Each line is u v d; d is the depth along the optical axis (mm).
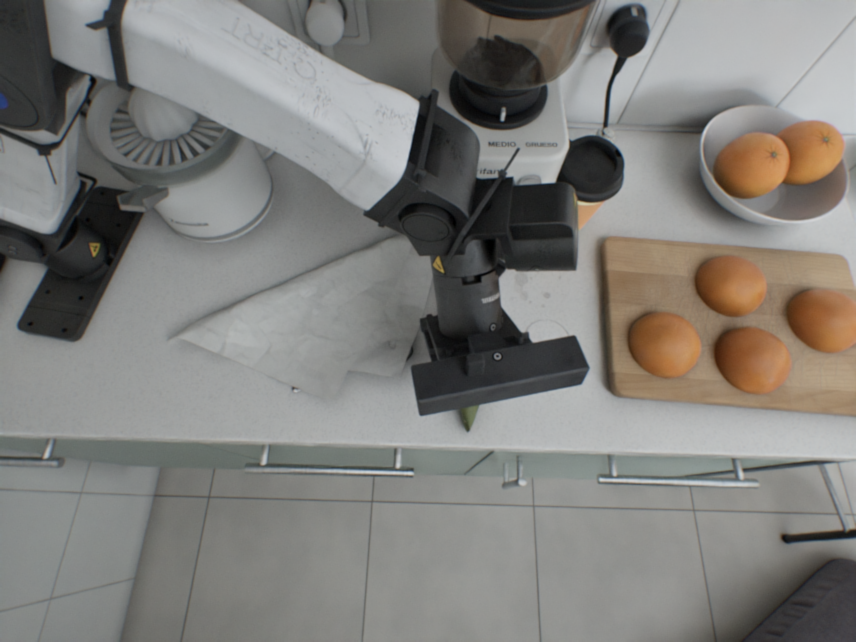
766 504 1334
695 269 569
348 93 274
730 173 558
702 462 745
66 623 995
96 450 815
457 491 1327
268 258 580
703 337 536
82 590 1039
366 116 277
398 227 334
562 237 341
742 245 604
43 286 548
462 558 1264
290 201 613
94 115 476
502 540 1283
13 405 506
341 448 689
